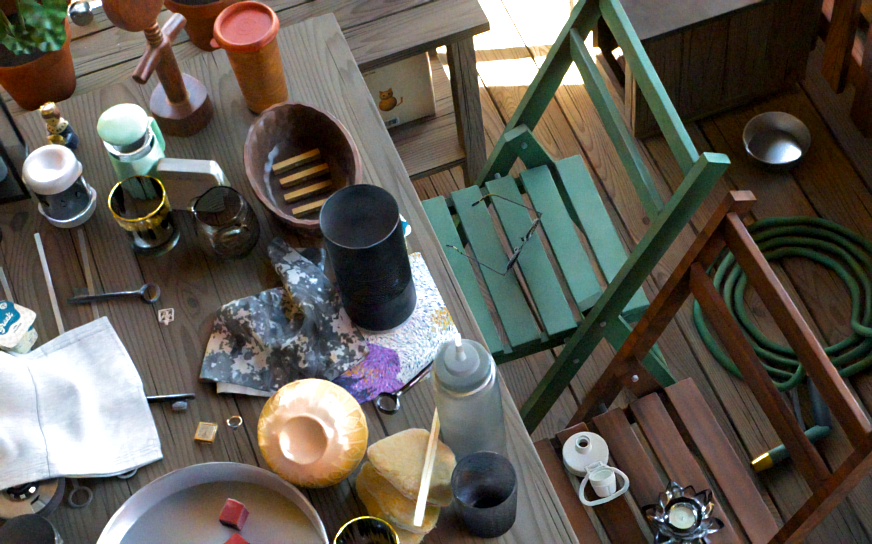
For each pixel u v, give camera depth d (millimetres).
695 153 2023
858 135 3055
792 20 2889
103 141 2138
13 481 1816
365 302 1904
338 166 2098
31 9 2249
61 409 1896
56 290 2017
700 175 2012
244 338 1960
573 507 2184
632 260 2152
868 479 2685
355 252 1801
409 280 1925
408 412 1919
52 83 2395
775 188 2994
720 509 2179
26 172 1985
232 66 2072
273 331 1949
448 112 2895
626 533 2163
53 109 2064
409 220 2062
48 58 2331
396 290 1902
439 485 1781
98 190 2096
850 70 2970
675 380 2566
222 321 1962
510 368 2806
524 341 2319
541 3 3241
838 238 2914
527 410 2425
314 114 2080
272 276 2022
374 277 1854
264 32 2028
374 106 2159
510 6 3239
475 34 2540
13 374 1847
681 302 2130
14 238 2060
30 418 1876
